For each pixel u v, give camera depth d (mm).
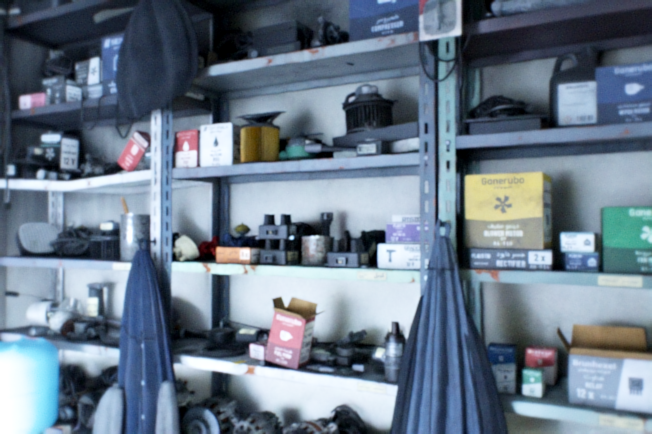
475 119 1378
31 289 2606
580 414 1246
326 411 1890
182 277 2187
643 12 1304
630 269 1221
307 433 1656
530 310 1595
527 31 1430
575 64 1444
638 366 1233
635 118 1218
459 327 1302
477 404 1274
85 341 2035
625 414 1214
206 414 1798
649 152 1464
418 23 1481
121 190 2320
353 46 1514
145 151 1935
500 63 1613
